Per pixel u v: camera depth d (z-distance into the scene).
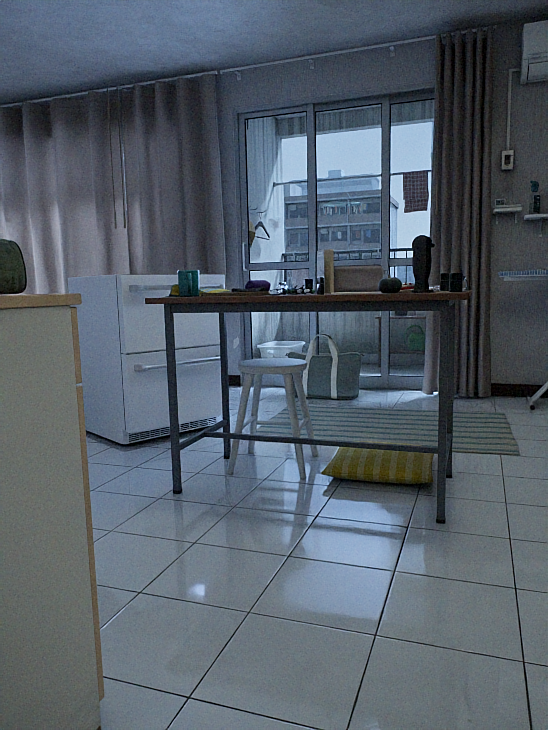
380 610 1.357
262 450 2.712
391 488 2.167
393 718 1.018
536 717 1.013
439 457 1.813
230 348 4.507
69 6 3.244
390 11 3.392
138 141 4.306
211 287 2.895
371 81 3.879
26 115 4.593
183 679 1.133
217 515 1.948
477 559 1.596
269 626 1.303
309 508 1.990
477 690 1.083
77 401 0.920
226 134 4.272
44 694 0.863
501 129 3.658
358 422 3.205
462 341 3.738
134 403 2.728
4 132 4.709
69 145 4.571
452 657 1.180
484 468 2.375
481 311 3.676
